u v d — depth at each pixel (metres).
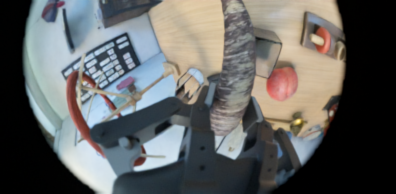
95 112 0.701
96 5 1.005
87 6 0.865
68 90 0.087
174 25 0.336
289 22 0.100
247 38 0.061
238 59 0.063
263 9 0.134
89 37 1.023
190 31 0.303
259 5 0.136
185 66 0.415
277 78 0.126
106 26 1.121
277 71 0.136
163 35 0.411
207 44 0.284
